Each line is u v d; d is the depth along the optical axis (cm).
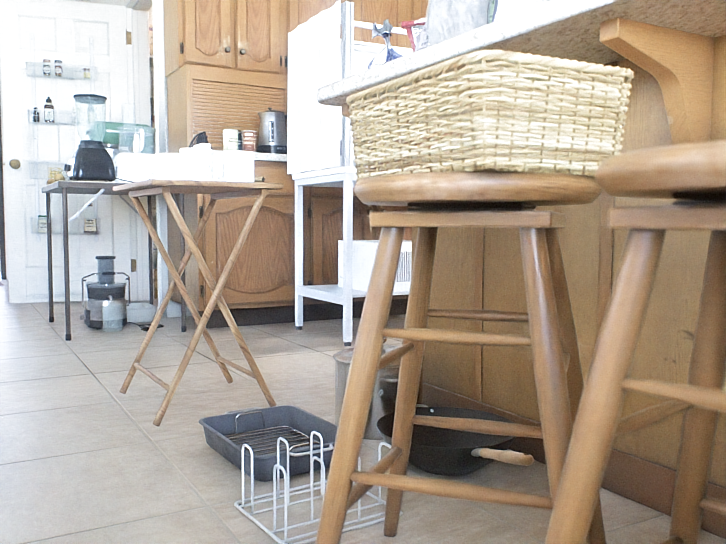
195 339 189.8
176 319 399.1
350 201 309.1
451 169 83.7
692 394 57.7
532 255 84.3
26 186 465.5
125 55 476.5
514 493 83.4
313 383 240.4
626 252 62.7
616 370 62.2
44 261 471.0
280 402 214.7
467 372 185.4
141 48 485.2
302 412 180.9
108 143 381.0
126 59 481.3
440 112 84.1
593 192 87.5
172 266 224.1
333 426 167.6
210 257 353.1
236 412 179.2
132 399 218.0
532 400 164.5
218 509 134.5
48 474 153.1
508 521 129.6
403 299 424.0
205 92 370.8
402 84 90.3
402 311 424.1
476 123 78.5
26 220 466.9
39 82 462.8
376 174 99.6
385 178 87.0
